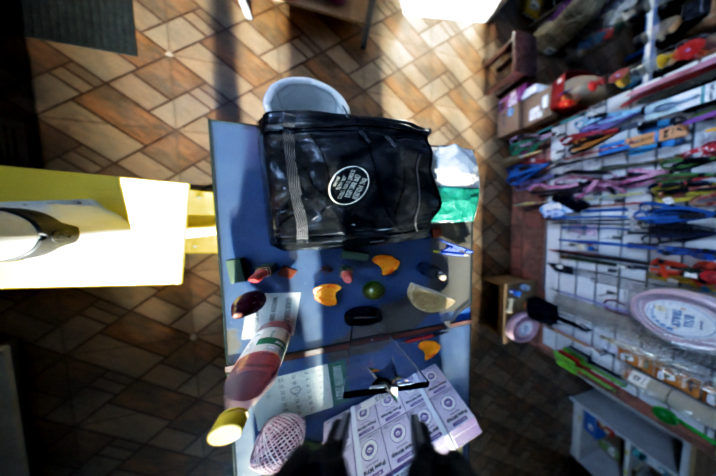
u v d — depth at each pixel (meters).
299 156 0.361
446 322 0.559
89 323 1.006
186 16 1.045
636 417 1.990
